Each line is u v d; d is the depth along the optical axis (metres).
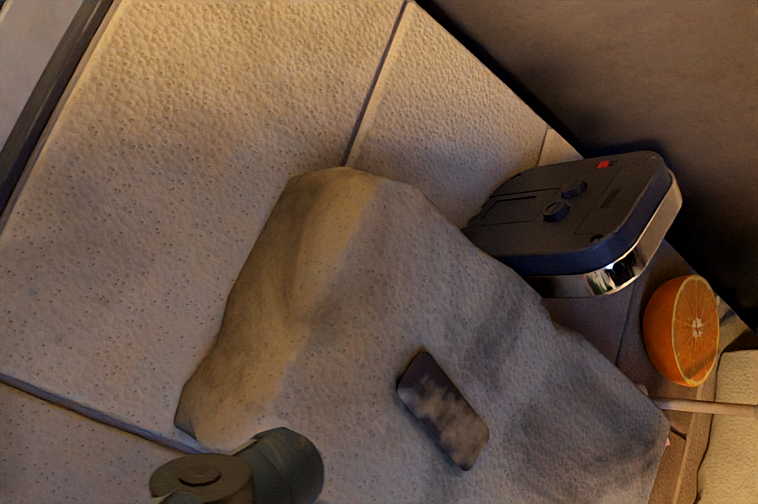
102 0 0.267
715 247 0.571
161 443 0.272
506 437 0.292
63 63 0.259
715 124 0.426
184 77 0.277
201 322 0.280
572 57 0.418
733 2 0.331
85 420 0.251
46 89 0.263
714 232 0.549
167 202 0.272
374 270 0.251
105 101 0.257
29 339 0.239
